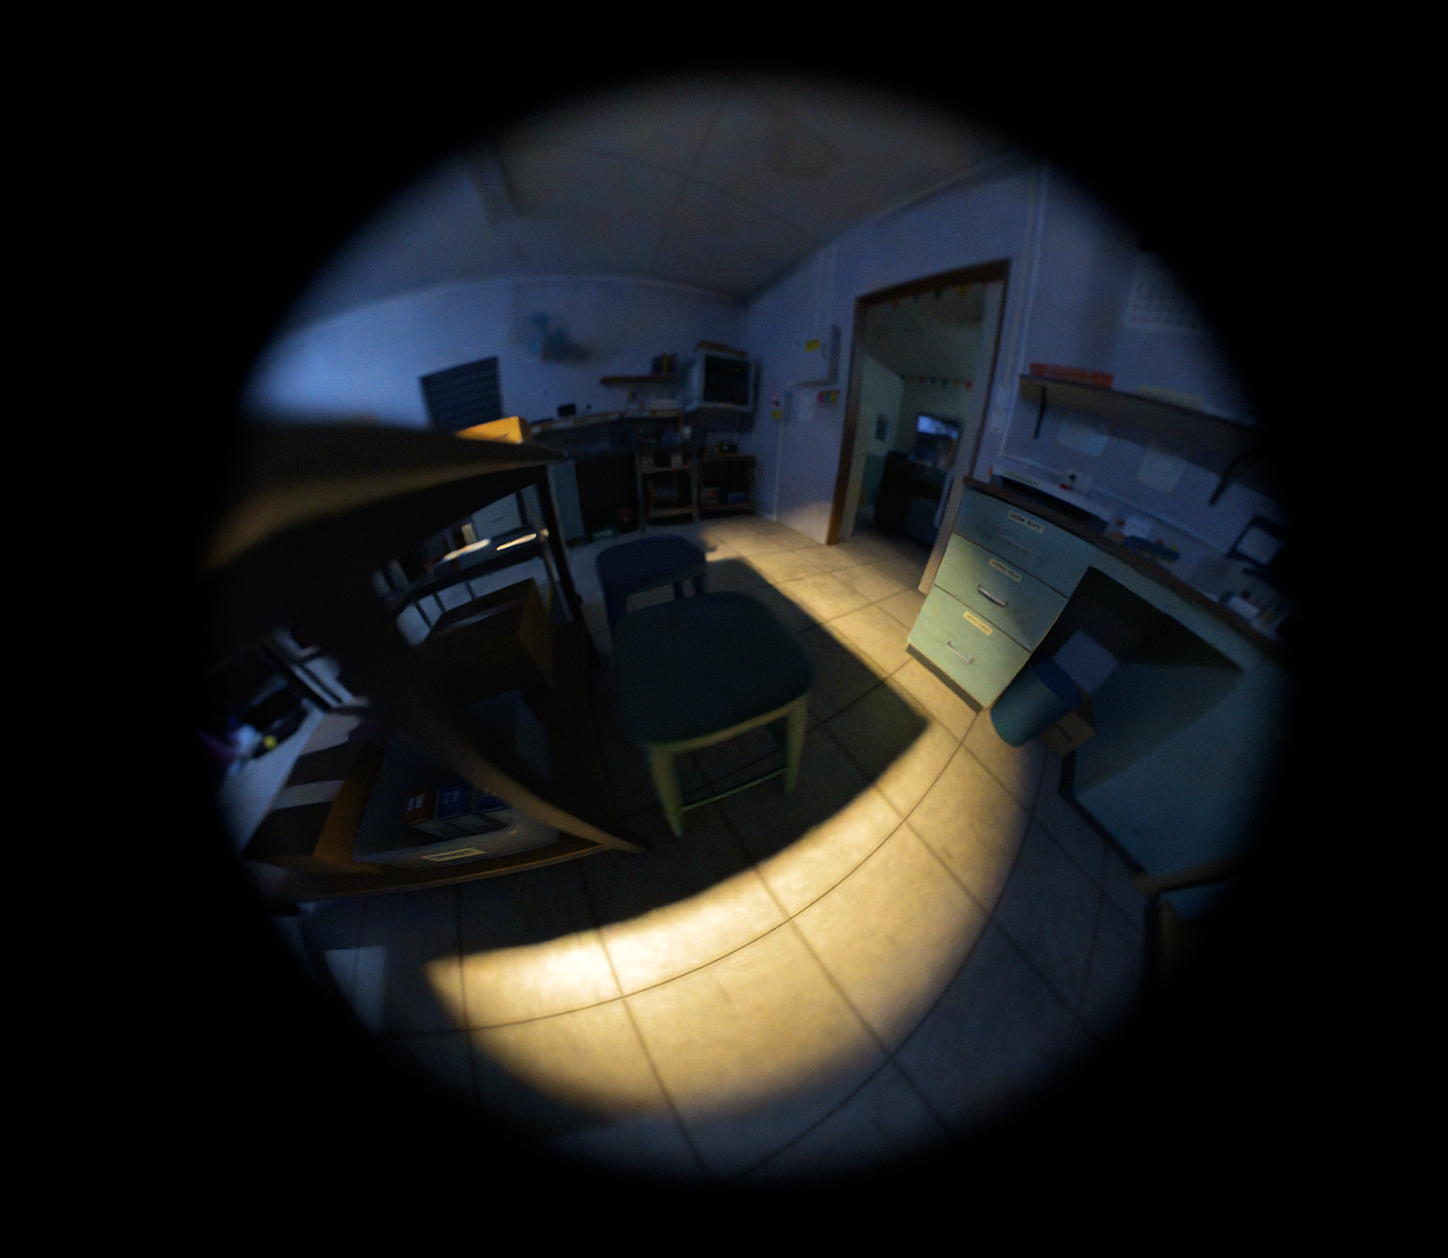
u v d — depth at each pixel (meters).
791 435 1.934
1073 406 0.323
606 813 0.349
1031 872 0.270
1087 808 0.281
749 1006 0.183
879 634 1.144
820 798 0.577
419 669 0.076
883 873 0.396
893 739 0.709
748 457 2.271
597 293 0.970
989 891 0.281
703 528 2.246
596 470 2.094
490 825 0.242
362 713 0.288
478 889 0.241
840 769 0.643
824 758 0.673
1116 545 0.221
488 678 0.411
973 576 0.642
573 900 0.309
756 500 2.738
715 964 0.253
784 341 1.470
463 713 0.107
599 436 1.903
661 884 0.386
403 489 0.064
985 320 0.448
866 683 0.904
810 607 1.292
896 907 0.322
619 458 2.146
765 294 1.302
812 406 1.604
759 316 1.509
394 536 0.064
